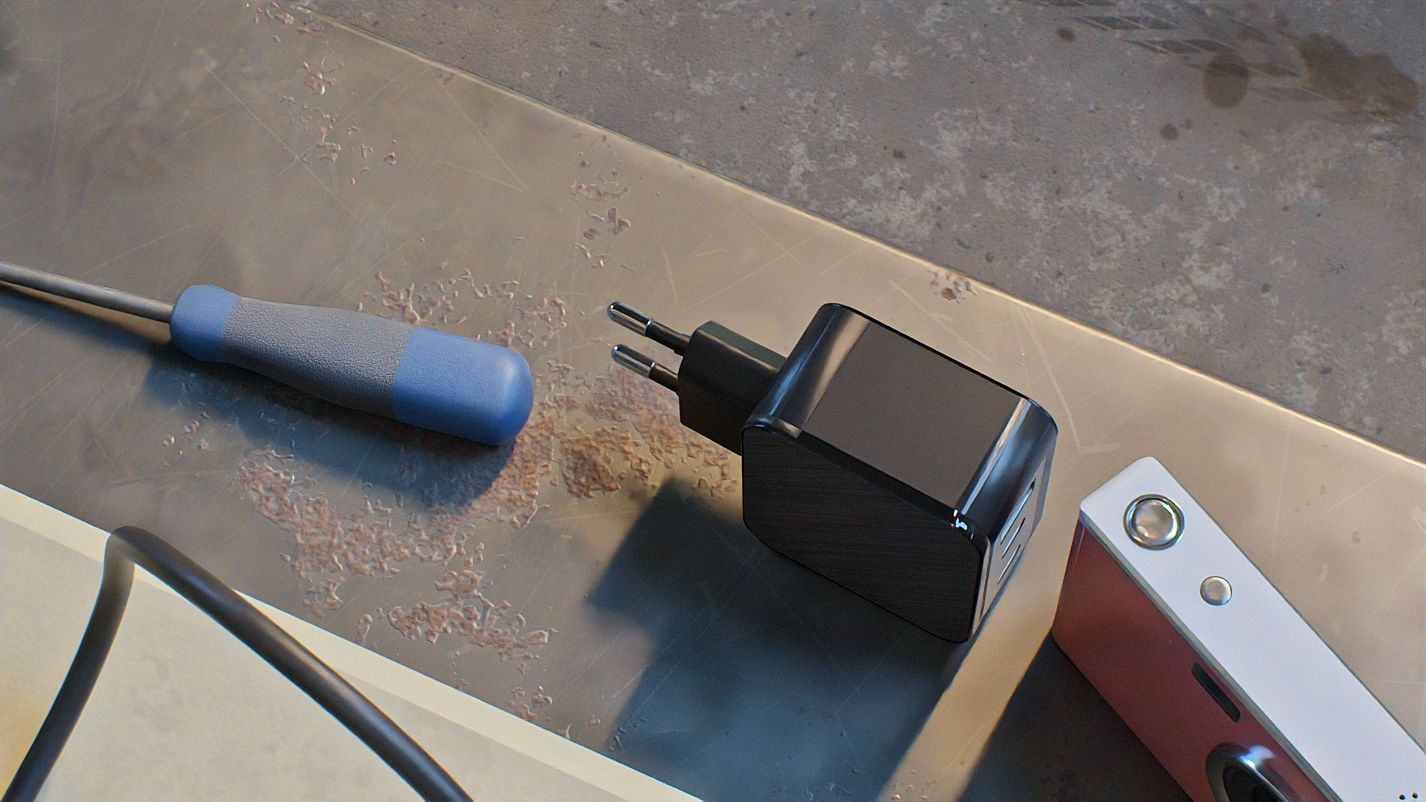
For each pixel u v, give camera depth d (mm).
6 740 425
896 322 632
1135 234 1666
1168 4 1730
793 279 637
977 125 1697
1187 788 585
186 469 619
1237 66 1712
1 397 627
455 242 641
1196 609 539
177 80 659
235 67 661
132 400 626
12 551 438
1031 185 1680
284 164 650
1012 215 1672
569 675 599
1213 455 618
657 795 424
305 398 626
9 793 415
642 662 600
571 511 614
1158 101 1703
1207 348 1635
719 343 581
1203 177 1681
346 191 647
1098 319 1644
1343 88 1705
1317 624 602
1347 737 529
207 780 422
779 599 605
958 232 1668
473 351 611
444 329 632
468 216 644
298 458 620
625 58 1718
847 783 589
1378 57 1714
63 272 639
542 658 601
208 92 658
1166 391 625
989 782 589
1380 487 615
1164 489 549
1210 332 1639
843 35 1724
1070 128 1696
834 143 1693
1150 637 554
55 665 430
